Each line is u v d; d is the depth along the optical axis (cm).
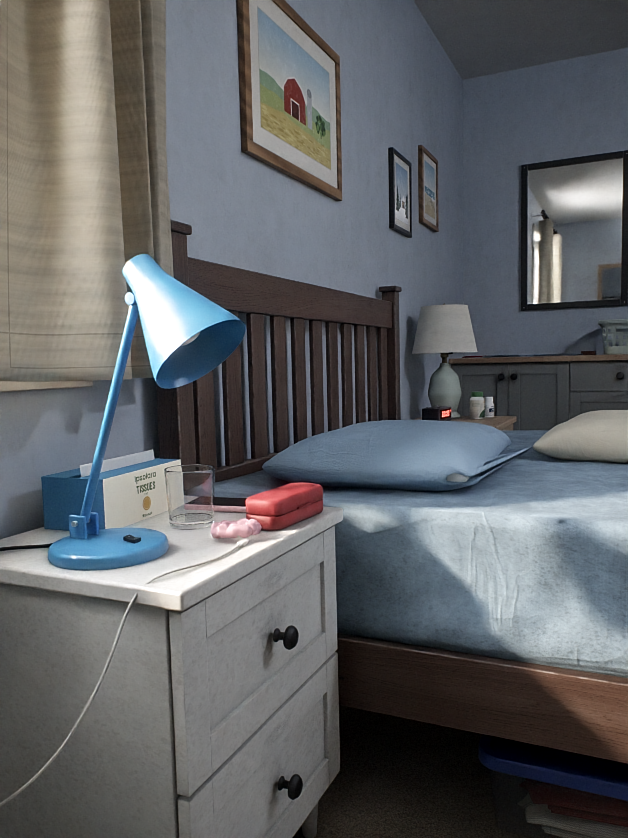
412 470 135.7
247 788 95.2
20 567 88.4
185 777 81.0
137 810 84.3
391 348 262.4
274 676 101.0
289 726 105.0
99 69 101.1
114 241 103.4
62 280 102.6
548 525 110.9
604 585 109.1
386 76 270.8
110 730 84.9
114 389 90.3
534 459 181.6
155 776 82.5
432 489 138.5
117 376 89.9
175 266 135.1
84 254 102.4
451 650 120.1
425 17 317.0
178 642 79.5
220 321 79.9
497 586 116.3
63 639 86.8
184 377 89.6
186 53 150.6
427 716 120.6
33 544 99.8
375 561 125.5
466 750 149.7
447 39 339.4
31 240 101.3
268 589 98.1
